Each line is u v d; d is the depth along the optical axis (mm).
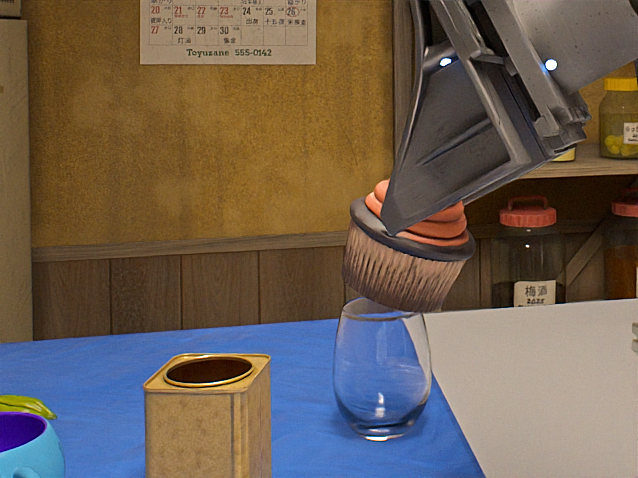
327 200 2271
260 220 2239
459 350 1092
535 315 1224
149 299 2191
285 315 2257
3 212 1899
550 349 1093
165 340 1134
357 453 826
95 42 2155
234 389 684
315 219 2265
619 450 829
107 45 2160
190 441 686
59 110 2141
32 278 2135
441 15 441
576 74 465
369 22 2284
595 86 2407
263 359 754
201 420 686
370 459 814
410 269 472
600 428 875
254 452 706
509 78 486
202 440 686
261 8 2228
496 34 474
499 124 432
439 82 458
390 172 2301
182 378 760
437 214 476
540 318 1211
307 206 2261
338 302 2284
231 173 2223
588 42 456
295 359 1064
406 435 862
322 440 853
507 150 430
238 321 2236
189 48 2196
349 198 2282
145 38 2175
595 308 1252
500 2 455
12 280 1959
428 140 459
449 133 456
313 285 2267
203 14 2201
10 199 1952
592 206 2411
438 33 459
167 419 687
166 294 2197
